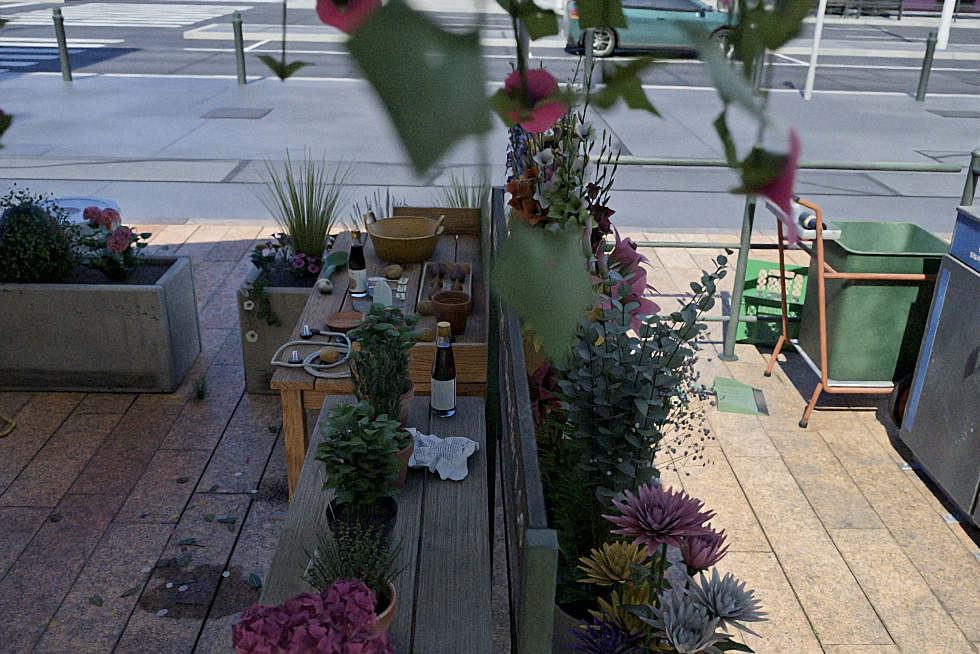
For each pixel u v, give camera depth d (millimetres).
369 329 1698
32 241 3493
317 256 3654
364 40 167
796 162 330
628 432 1284
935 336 3107
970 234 2924
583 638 1139
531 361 2011
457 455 1641
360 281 2571
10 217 3503
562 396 1445
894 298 3390
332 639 833
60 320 3532
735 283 4016
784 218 3438
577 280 214
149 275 3734
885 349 3485
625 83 210
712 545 1049
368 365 1452
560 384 1275
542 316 203
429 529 1464
